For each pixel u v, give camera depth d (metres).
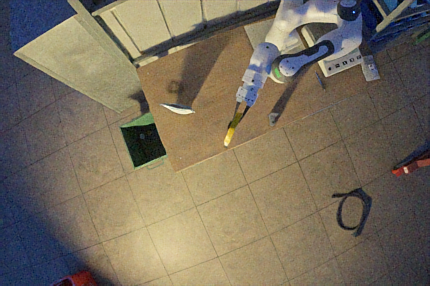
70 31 0.984
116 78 1.612
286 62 0.819
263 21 1.486
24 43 0.896
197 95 1.439
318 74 1.453
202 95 1.439
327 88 1.442
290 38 1.373
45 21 0.907
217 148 1.402
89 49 1.180
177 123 1.420
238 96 0.953
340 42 0.853
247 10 1.543
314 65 1.460
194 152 1.400
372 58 1.468
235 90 1.441
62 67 1.198
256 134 1.411
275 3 1.576
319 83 1.446
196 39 1.660
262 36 1.473
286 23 1.087
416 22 1.618
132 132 2.044
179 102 1.434
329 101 1.433
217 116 1.424
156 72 1.457
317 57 0.831
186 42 1.581
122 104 2.083
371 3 1.598
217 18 1.505
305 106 1.429
